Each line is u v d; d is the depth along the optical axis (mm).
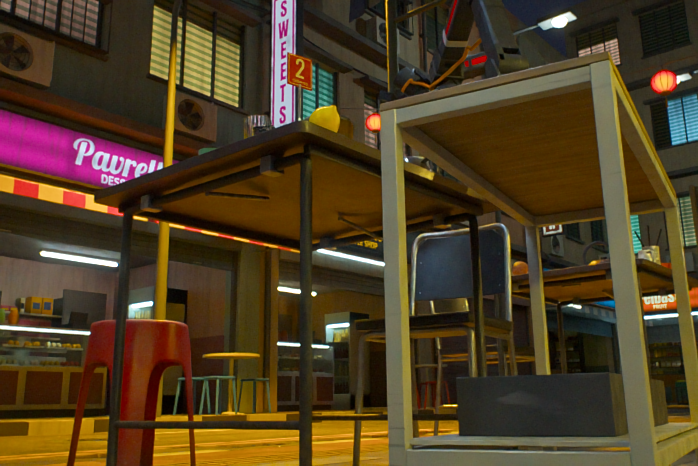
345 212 1982
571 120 1378
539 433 1187
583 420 1159
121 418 1945
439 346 3583
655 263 2916
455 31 1691
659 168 1639
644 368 1014
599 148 1110
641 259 2823
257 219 2040
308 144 1453
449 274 2640
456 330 2148
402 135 1320
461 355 3583
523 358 3533
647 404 1001
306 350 1362
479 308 1883
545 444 1070
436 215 2010
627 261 1055
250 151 1496
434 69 1762
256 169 1546
